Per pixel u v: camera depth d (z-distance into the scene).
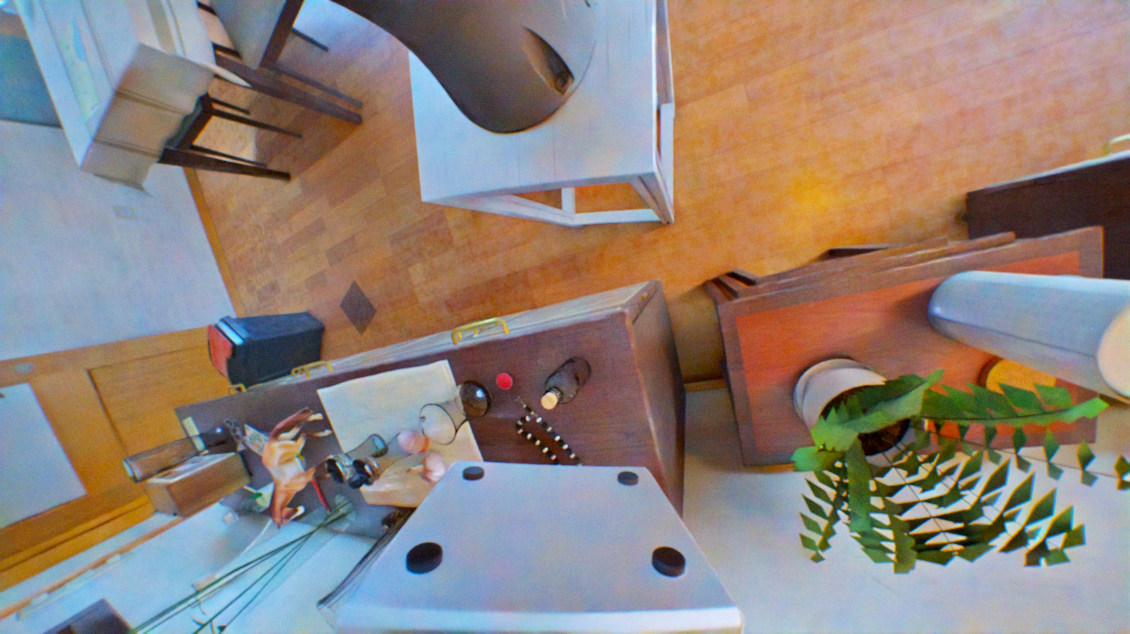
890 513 0.355
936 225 0.834
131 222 1.774
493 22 0.269
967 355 0.452
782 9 0.839
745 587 0.432
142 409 1.554
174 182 1.986
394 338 1.703
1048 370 0.304
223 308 2.136
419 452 0.530
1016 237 0.612
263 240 1.954
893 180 0.847
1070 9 0.640
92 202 1.640
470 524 0.060
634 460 0.422
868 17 0.778
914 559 0.314
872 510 0.340
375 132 1.437
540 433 0.465
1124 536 0.333
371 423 0.605
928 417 0.331
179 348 1.721
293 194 1.744
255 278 2.089
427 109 0.456
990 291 0.362
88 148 0.998
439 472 0.520
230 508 1.127
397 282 1.600
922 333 0.468
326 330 1.914
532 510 0.067
